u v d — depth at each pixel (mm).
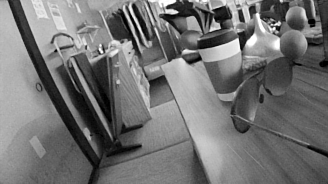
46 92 1147
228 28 262
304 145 117
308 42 355
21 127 809
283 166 136
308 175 115
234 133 208
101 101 1482
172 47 3328
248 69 346
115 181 1188
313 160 125
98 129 1739
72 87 1533
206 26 478
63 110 1247
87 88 1378
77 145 1285
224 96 278
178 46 3331
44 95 1113
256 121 210
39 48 1197
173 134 1506
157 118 1880
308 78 241
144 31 3046
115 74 1441
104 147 1691
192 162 1123
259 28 413
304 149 140
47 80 1170
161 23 2843
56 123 1138
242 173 151
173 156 1246
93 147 1494
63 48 1283
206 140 217
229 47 239
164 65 698
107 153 1518
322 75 230
